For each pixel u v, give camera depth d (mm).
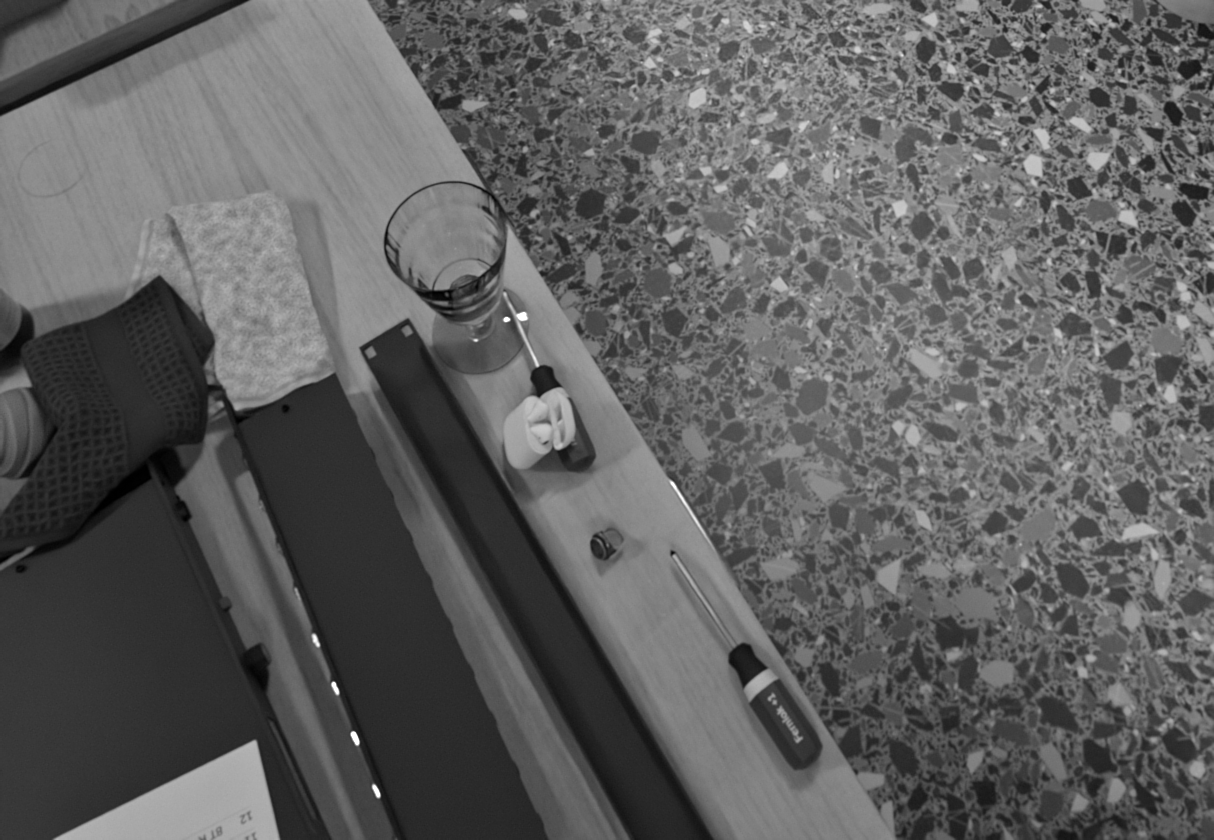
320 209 1128
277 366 1025
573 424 978
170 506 937
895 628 1615
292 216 1124
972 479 1724
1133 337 1842
